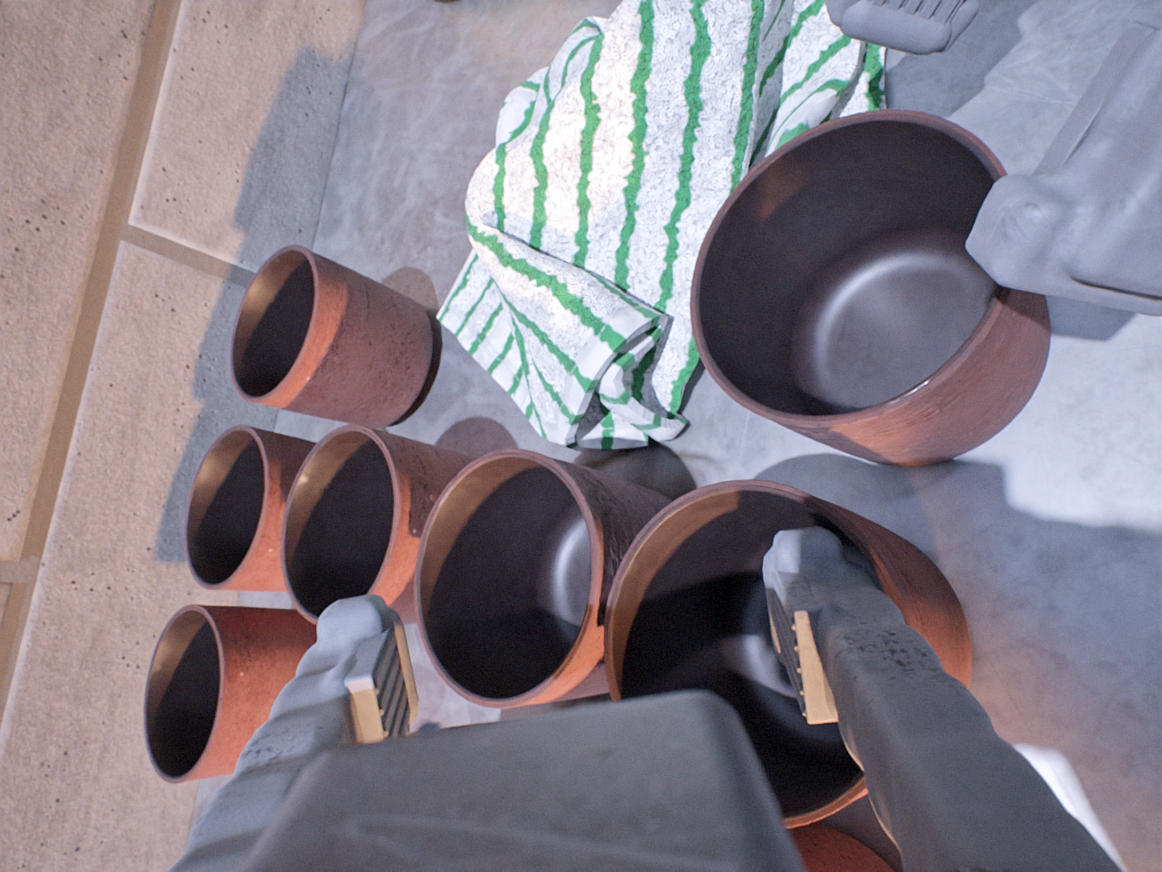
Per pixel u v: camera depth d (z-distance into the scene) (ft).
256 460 1.308
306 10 1.657
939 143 0.584
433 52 1.530
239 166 1.560
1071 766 0.647
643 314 0.869
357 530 1.140
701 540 0.719
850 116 0.613
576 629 0.966
